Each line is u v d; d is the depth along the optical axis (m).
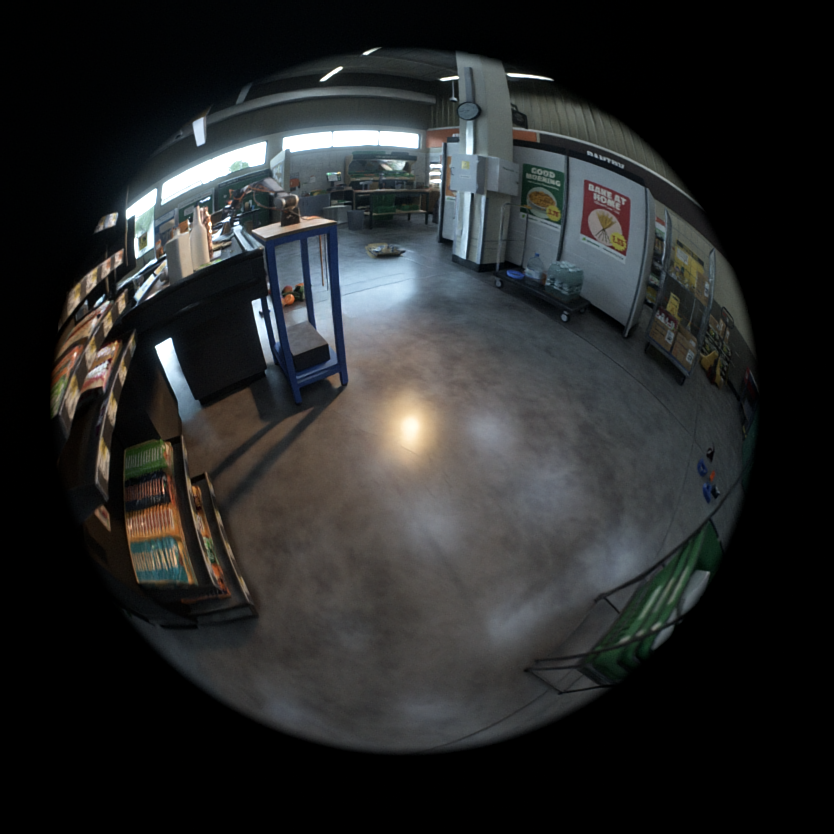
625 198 1.469
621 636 0.308
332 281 1.224
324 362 1.544
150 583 0.374
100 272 0.225
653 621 0.211
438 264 3.281
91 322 0.281
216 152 3.193
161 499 0.626
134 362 0.670
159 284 0.783
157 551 0.481
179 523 0.627
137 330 0.611
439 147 5.955
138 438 0.833
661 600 0.270
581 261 2.429
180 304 0.697
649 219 1.344
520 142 2.040
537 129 3.333
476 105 1.561
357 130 5.010
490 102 1.486
